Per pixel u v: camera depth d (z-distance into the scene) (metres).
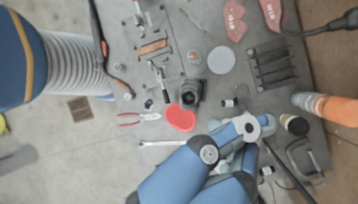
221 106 0.646
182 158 0.150
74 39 0.973
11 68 0.639
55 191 1.909
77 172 1.831
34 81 0.716
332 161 0.698
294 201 1.426
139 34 0.640
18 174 1.948
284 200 1.545
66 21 1.604
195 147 0.156
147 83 0.682
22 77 0.675
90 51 1.038
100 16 0.679
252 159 0.182
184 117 0.657
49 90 0.885
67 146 1.802
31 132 1.842
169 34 0.642
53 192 1.915
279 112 0.633
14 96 0.669
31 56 0.688
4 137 1.902
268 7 0.574
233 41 0.619
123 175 1.752
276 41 0.575
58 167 1.857
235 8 0.590
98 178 1.803
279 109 0.631
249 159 0.180
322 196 0.884
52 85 0.852
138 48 0.667
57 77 0.848
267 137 0.578
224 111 0.662
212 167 0.156
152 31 0.650
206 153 0.151
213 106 0.665
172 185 0.133
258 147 0.205
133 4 0.654
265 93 0.630
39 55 0.717
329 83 0.579
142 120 0.705
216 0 0.609
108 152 1.739
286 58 0.552
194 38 0.639
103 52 0.676
